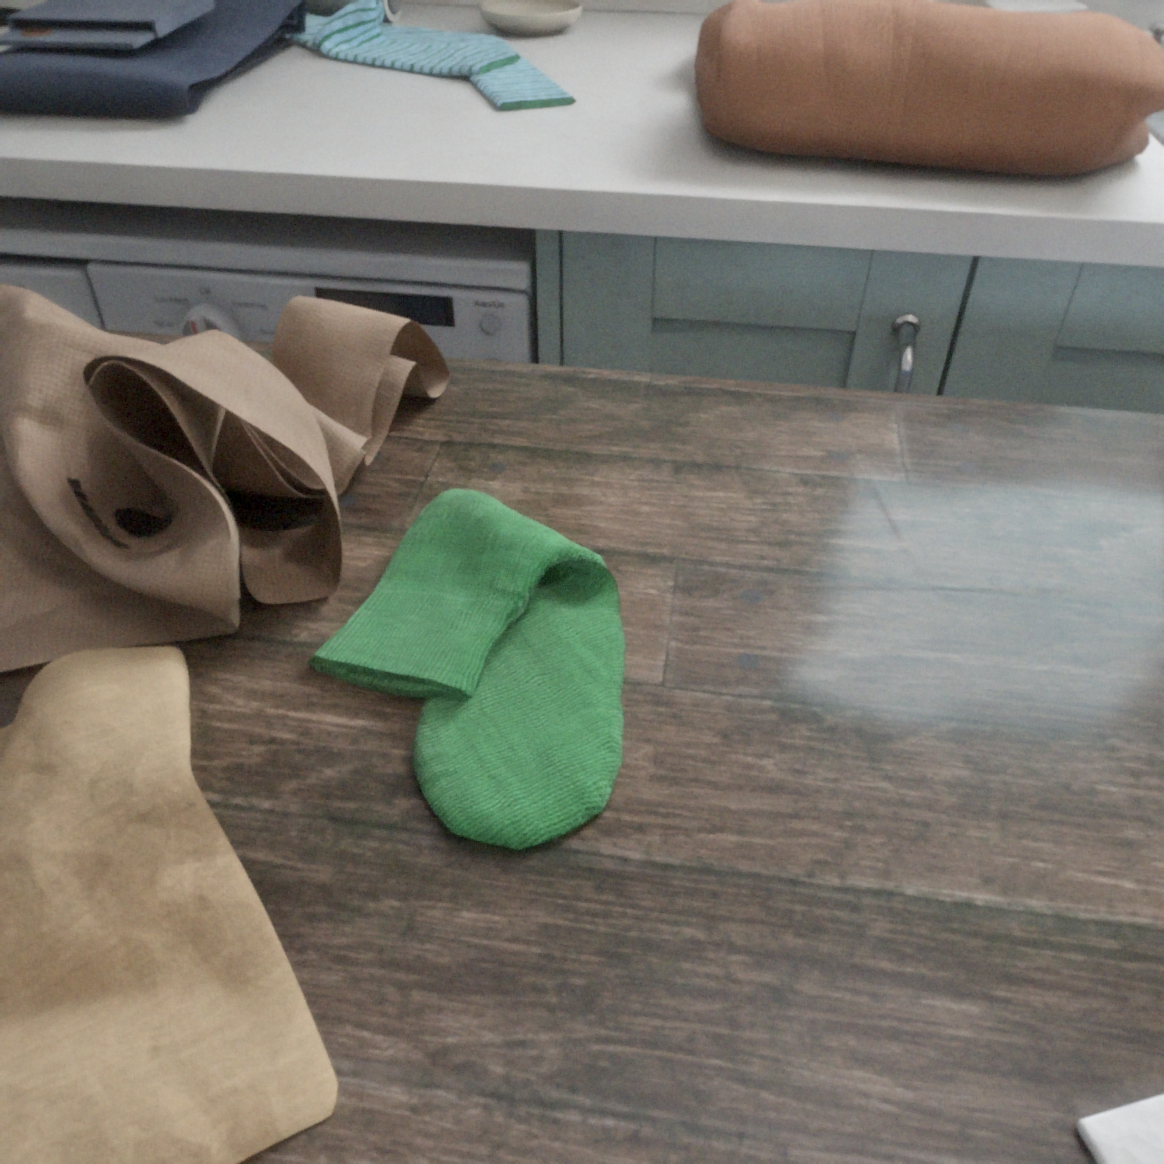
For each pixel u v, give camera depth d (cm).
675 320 77.1
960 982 30.5
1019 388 75.5
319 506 49.6
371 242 79.1
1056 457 53.3
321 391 52.3
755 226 68.1
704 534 47.9
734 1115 27.5
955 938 31.6
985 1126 27.3
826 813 35.3
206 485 37.9
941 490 50.9
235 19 93.8
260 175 71.1
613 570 45.8
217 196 72.7
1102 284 69.6
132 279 81.7
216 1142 26.2
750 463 52.7
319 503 49.8
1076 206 66.0
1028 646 42.0
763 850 34.1
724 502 50.0
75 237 80.4
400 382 52.4
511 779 35.4
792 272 72.5
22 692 39.7
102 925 30.0
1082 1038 29.2
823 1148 26.8
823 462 52.8
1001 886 33.1
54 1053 28.3
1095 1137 26.7
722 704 39.4
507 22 102.7
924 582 45.2
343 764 37.0
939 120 66.8
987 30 66.9
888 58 67.2
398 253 77.4
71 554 45.4
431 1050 28.8
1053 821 35.1
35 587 43.2
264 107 83.6
